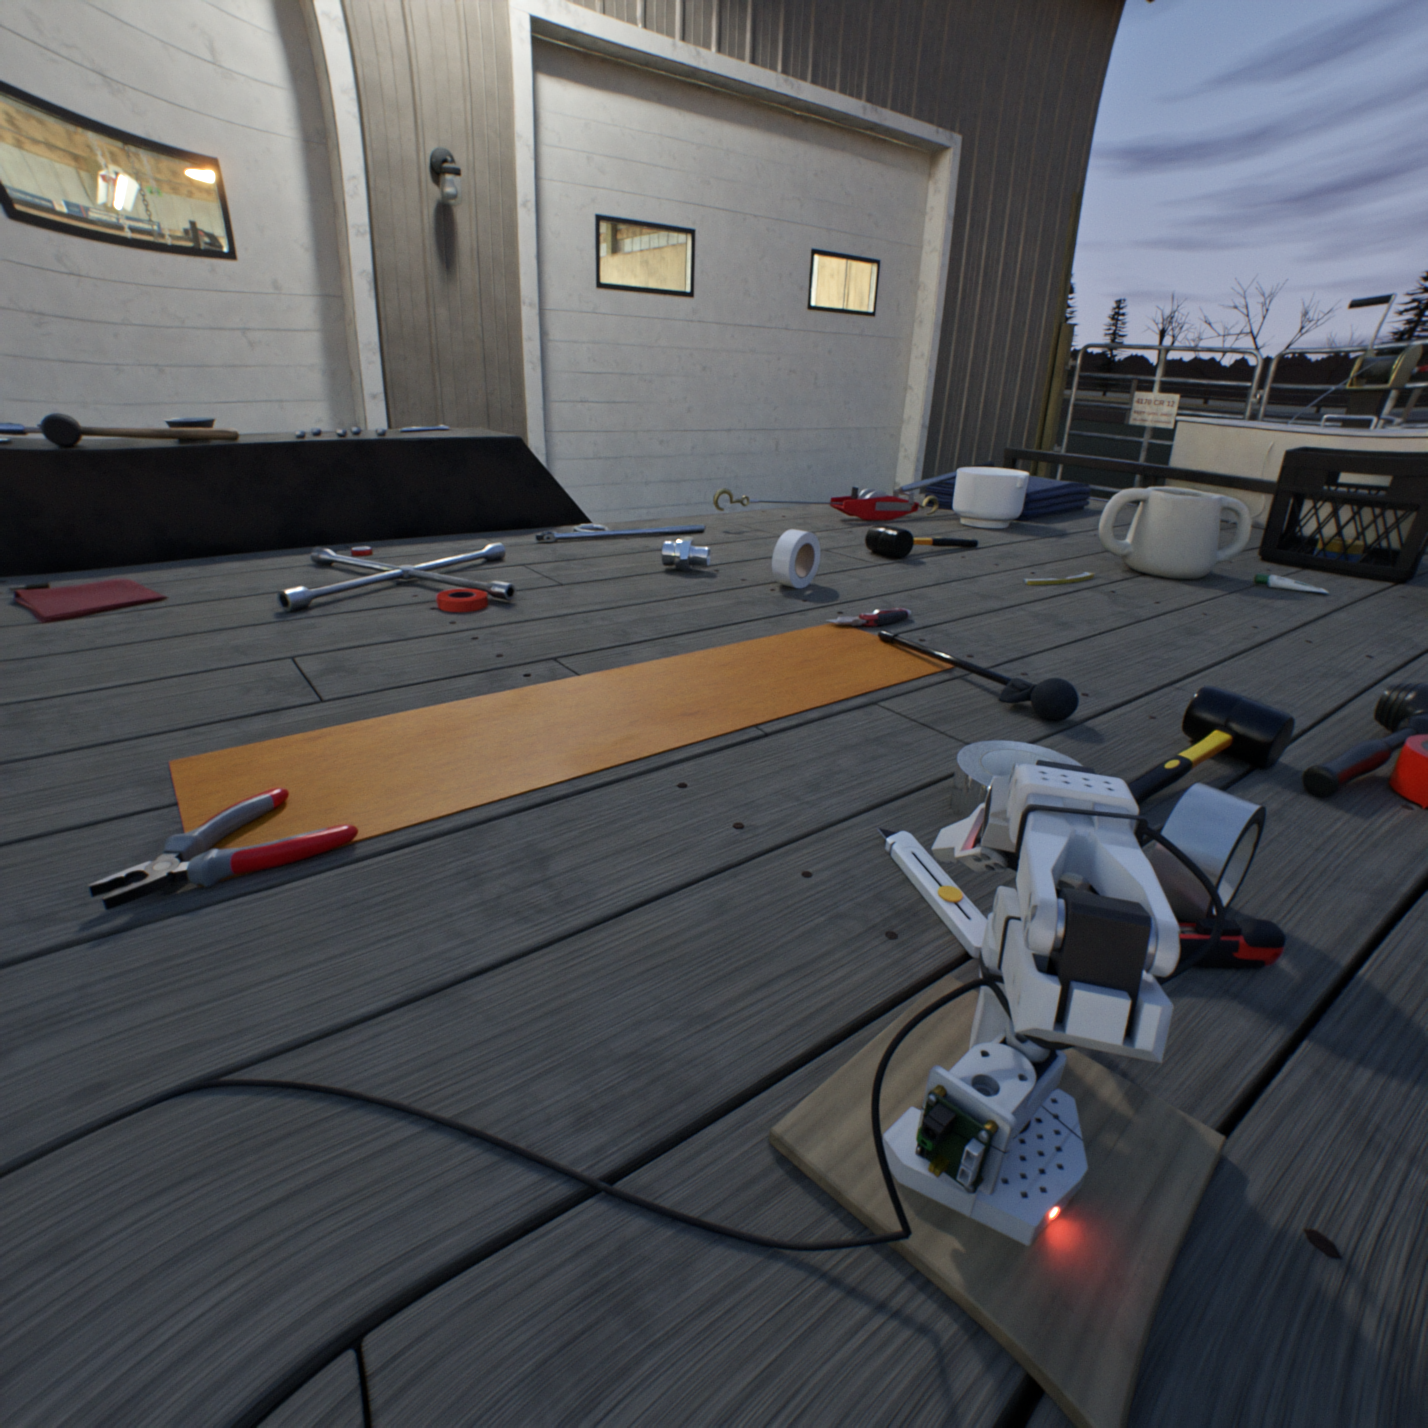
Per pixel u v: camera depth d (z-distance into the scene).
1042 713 0.976
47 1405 0.332
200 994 0.513
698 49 3.969
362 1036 0.488
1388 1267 0.390
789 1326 0.342
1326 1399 0.344
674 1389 0.319
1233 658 1.253
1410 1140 0.449
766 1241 0.374
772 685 1.066
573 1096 0.454
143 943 0.554
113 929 0.567
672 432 4.828
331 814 0.724
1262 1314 0.362
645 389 4.627
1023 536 2.181
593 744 0.877
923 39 4.795
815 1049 0.497
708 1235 0.381
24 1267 0.369
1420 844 0.739
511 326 3.911
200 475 1.624
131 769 0.789
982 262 5.758
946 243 5.452
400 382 3.690
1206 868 0.567
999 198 5.660
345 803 0.743
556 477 4.468
